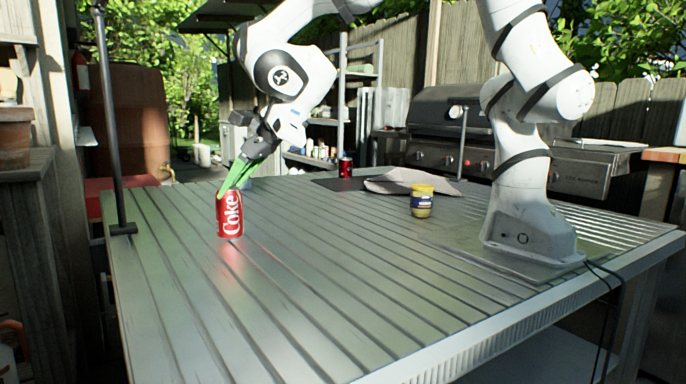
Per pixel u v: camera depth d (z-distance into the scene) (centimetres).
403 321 55.6
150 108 275.5
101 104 260.3
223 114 737.2
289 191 139.5
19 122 74.8
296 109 76.0
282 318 55.6
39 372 85.5
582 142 143.7
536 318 60.5
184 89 879.4
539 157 77.8
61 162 127.8
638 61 359.3
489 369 116.1
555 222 76.9
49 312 84.1
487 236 84.4
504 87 79.6
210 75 1020.3
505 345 56.7
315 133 451.9
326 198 130.1
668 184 133.8
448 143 193.4
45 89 121.3
